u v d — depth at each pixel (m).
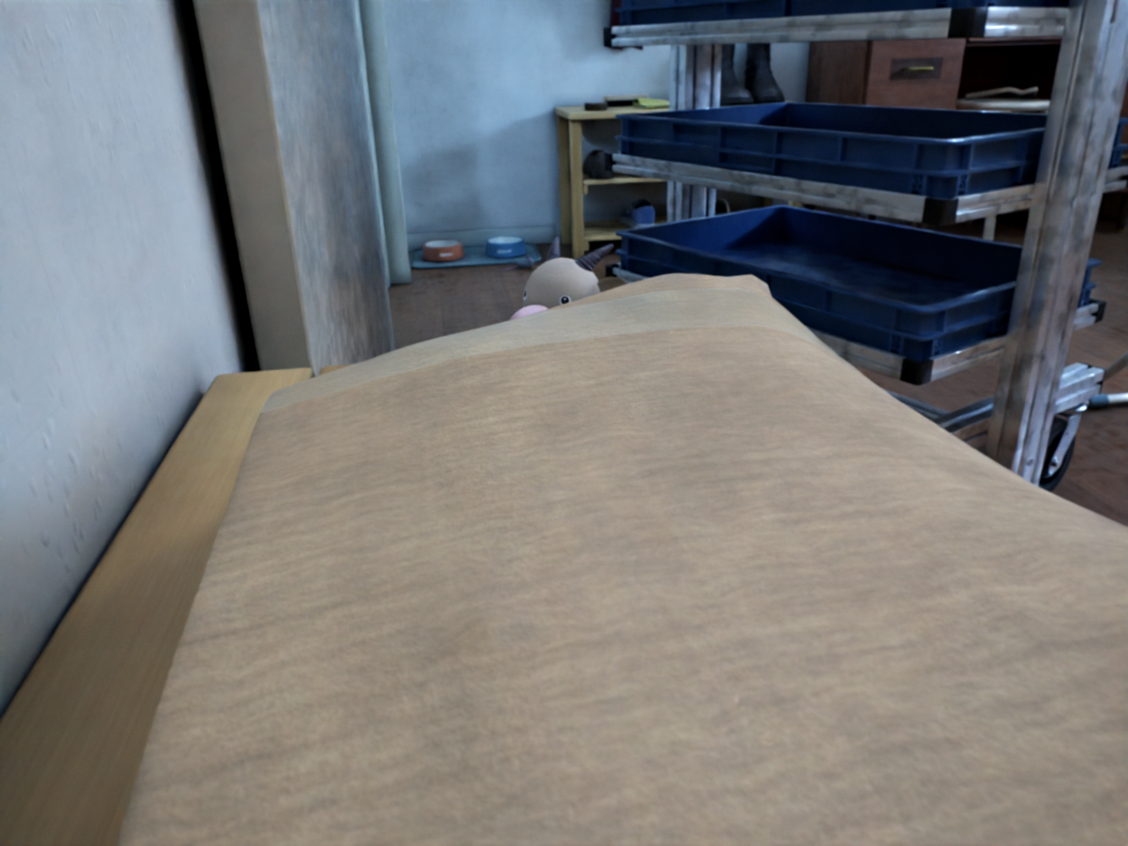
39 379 0.316
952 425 1.077
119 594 0.310
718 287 0.322
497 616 0.140
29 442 0.305
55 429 0.326
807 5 1.002
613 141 2.953
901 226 1.402
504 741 0.117
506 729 0.119
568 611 0.143
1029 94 2.982
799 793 0.108
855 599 0.145
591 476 0.187
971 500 0.180
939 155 0.909
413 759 0.116
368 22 2.266
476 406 0.227
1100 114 0.938
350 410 0.236
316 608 0.151
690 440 0.202
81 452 0.346
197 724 0.127
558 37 2.792
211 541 0.342
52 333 0.330
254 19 0.542
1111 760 0.112
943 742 0.115
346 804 0.110
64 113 0.359
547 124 2.893
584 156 2.956
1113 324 2.045
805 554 0.158
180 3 0.551
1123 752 0.113
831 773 0.111
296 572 0.164
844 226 1.491
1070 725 0.117
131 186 0.431
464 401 0.230
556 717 0.121
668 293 0.312
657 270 1.357
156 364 0.445
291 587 0.159
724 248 1.553
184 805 0.113
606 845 0.101
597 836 0.103
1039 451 1.121
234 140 0.567
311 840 0.106
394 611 0.147
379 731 0.121
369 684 0.131
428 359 0.262
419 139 2.842
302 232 0.636
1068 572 0.151
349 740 0.121
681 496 0.178
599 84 2.871
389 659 0.135
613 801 0.107
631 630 0.138
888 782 0.109
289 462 0.213
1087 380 1.224
